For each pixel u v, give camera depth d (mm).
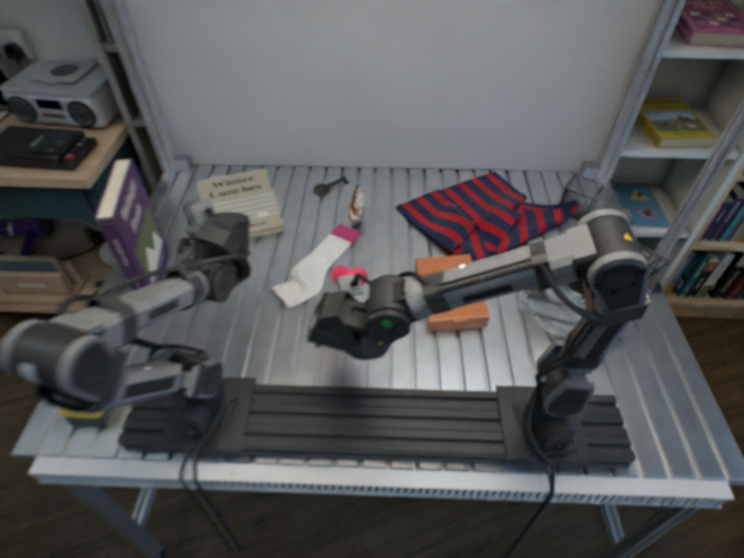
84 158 1394
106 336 551
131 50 1200
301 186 1405
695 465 862
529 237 1238
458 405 894
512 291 595
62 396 568
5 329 1994
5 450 1652
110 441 894
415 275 636
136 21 1189
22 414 1741
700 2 1366
